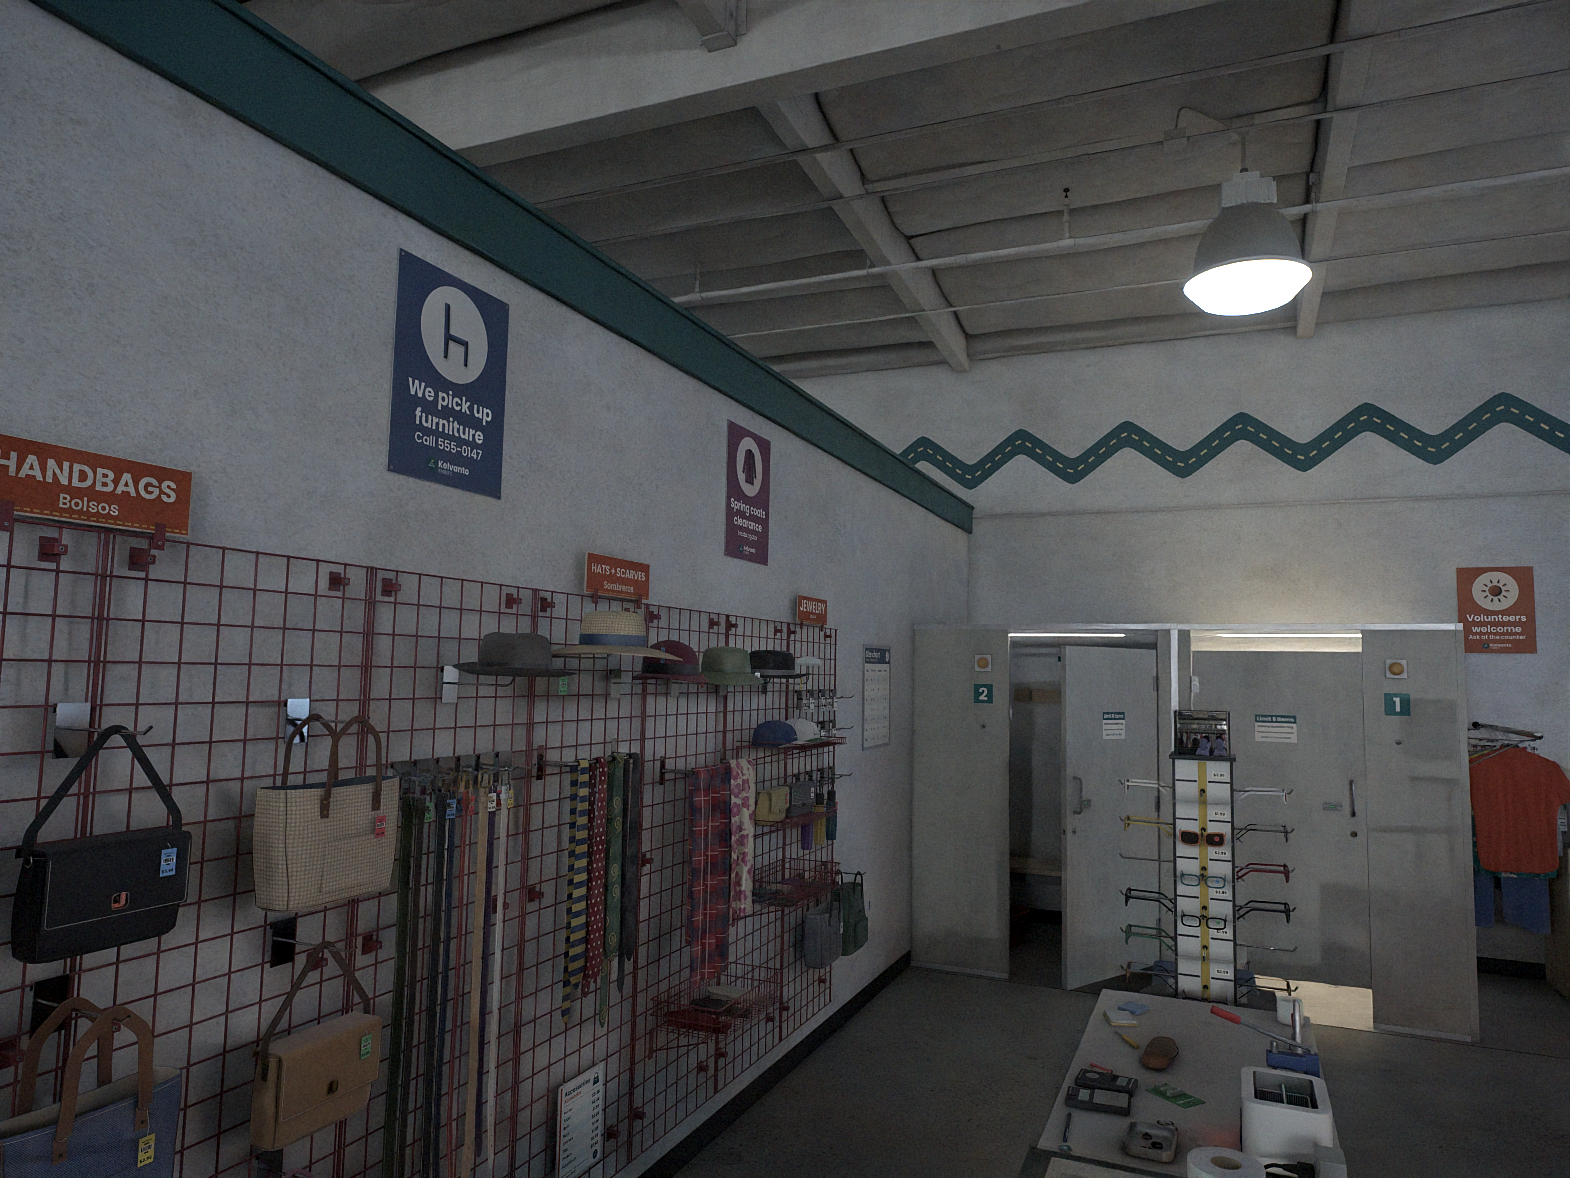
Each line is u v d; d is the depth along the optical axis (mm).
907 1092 4425
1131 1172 1745
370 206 2432
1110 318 7547
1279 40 4468
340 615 2329
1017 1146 3936
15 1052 1666
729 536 4144
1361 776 5490
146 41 1899
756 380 4350
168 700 1948
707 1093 3903
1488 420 6697
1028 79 4822
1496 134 5172
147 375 1921
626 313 3411
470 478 2729
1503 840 5670
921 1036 5115
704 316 7854
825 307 7523
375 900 2409
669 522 3711
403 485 2514
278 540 2180
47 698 1718
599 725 3277
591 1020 3209
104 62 1857
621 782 3106
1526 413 6617
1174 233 6293
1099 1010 2761
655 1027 3479
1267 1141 1854
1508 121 5050
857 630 5569
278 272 2191
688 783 3808
